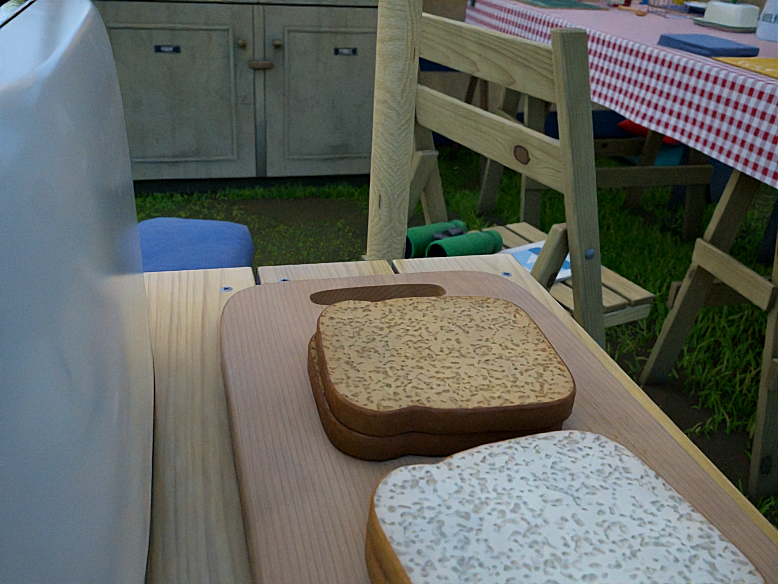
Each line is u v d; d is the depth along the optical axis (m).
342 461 0.332
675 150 3.333
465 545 0.255
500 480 0.286
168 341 0.448
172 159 2.714
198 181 2.828
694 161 2.524
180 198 2.761
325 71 2.712
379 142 0.708
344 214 2.731
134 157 2.683
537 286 0.542
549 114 3.571
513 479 0.286
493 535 0.260
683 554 0.257
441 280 0.501
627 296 1.222
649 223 2.814
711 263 1.535
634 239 2.562
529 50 0.953
